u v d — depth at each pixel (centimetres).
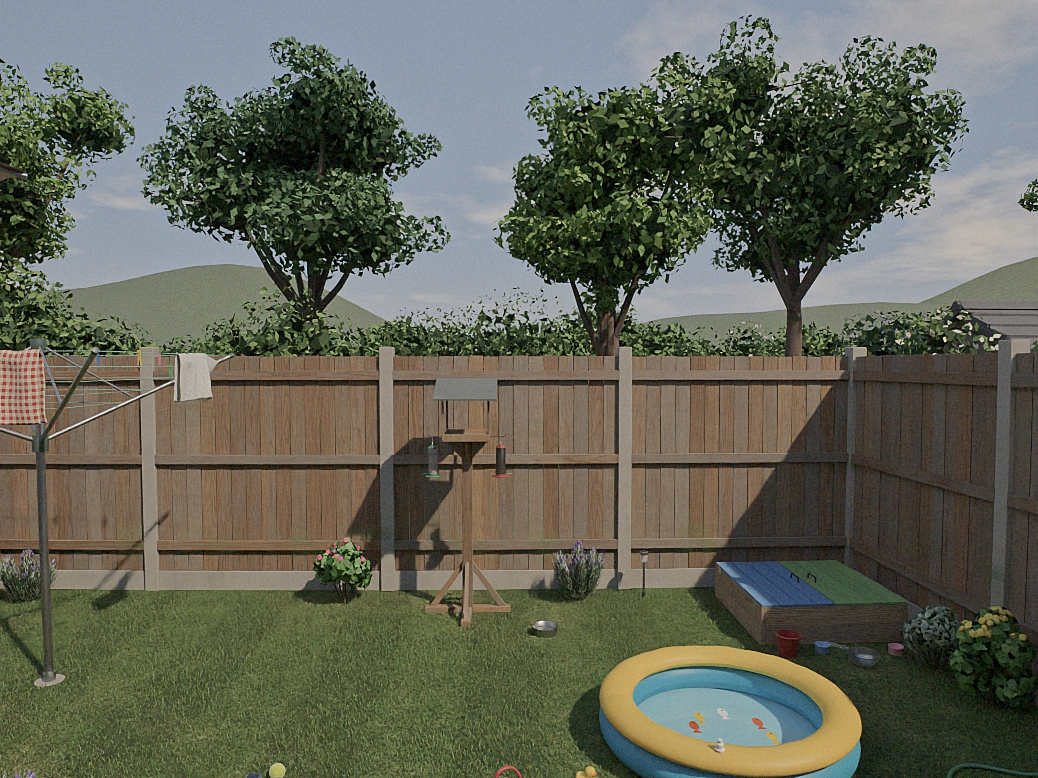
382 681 377.0
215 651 414.4
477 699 356.3
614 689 318.2
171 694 357.1
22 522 522.4
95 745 307.7
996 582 369.1
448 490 530.4
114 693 355.8
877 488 497.5
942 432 422.3
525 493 531.7
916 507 449.3
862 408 519.1
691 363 531.7
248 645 424.1
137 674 377.4
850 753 279.6
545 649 420.7
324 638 431.0
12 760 293.4
